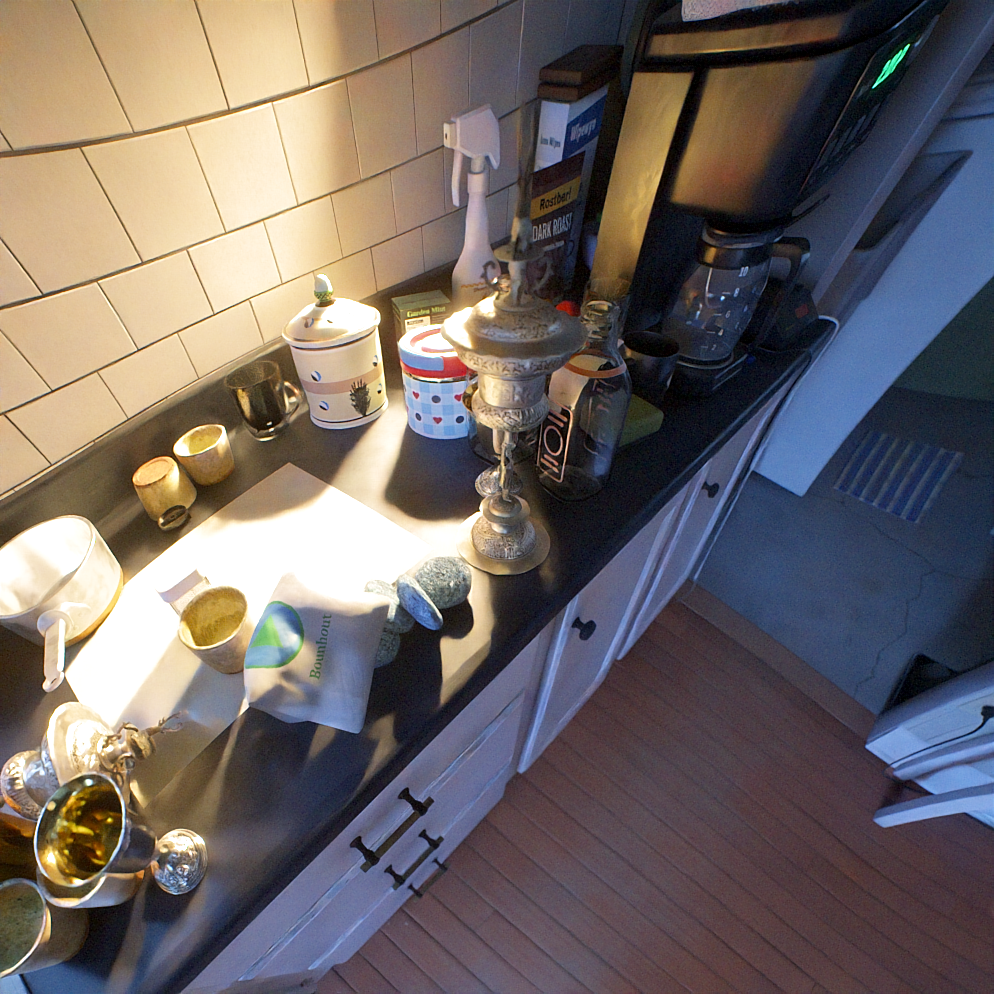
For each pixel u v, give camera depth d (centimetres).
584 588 58.7
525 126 71.2
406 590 43.6
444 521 55.6
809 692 142.4
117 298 48.1
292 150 51.8
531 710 89.3
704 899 118.5
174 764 44.2
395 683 46.5
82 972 35.9
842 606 157.2
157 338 52.8
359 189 58.7
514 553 51.0
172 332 53.6
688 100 48.3
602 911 119.8
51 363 47.4
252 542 56.3
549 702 87.1
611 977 112.3
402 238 66.9
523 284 26.7
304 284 61.2
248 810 41.9
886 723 128.4
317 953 74.5
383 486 59.1
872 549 169.3
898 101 64.8
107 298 47.6
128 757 39.9
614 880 122.9
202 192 48.3
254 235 53.4
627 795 132.6
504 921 120.5
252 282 56.3
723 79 45.9
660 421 59.1
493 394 34.8
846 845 120.5
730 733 138.3
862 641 150.0
